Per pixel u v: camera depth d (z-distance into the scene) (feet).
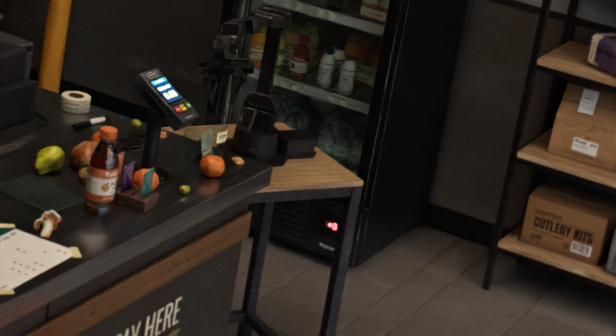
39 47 23.337
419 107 19.358
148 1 22.313
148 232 11.783
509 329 18.141
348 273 18.933
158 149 13.467
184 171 13.064
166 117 12.516
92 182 11.795
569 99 18.746
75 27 22.975
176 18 22.138
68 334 11.336
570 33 19.395
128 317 12.217
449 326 17.960
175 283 12.799
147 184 12.159
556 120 18.701
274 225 19.161
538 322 18.455
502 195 18.825
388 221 19.445
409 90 18.875
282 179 14.457
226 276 13.658
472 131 20.303
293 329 17.239
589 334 18.366
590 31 19.367
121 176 12.730
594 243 18.640
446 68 19.882
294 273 18.671
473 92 20.213
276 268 18.726
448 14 19.407
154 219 11.990
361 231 18.715
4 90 13.233
